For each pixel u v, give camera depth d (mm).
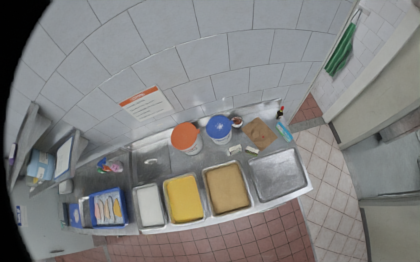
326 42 509
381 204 1120
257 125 966
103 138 623
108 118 516
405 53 472
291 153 903
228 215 713
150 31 281
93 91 336
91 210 634
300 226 1515
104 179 795
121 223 675
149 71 424
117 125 599
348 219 1508
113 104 463
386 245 923
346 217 1521
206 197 744
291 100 1022
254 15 349
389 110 887
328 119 1912
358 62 1059
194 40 386
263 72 659
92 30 151
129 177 820
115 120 558
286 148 891
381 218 1106
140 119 648
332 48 554
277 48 522
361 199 1583
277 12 346
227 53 490
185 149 741
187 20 303
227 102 823
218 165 807
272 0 297
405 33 352
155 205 742
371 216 1298
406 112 682
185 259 1333
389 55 626
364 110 1236
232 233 1491
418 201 579
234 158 889
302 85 857
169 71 470
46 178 251
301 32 446
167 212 704
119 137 702
